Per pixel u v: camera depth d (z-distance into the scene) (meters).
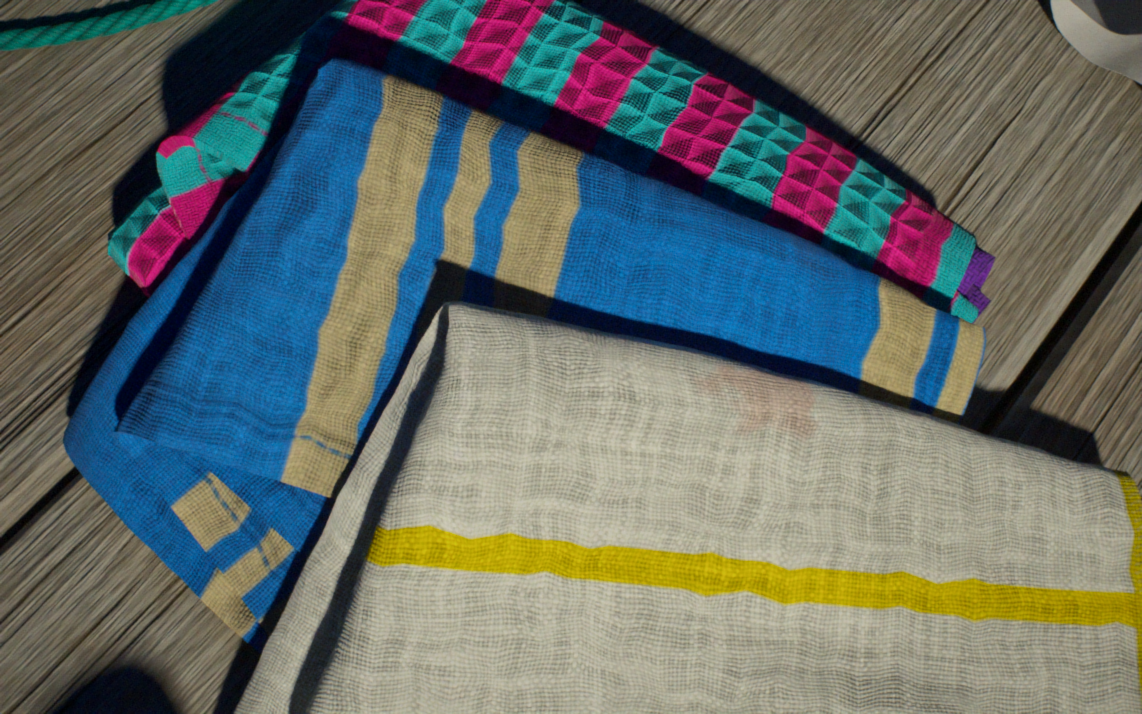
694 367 0.264
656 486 0.263
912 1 0.368
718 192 0.297
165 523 0.284
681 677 0.262
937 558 0.272
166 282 0.296
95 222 0.332
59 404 0.307
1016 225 0.332
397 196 0.281
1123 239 0.359
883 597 0.269
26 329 0.317
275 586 0.278
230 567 0.280
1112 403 0.308
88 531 0.292
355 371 0.279
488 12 0.318
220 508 0.283
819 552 0.267
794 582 0.266
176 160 0.309
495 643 0.259
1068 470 0.284
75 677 0.276
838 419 0.269
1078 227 0.332
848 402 0.272
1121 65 0.351
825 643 0.266
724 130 0.306
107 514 0.294
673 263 0.277
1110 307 0.320
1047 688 0.269
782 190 0.299
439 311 0.270
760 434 0.264
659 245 0.277
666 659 0.263
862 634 0.267
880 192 0.308
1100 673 0.272
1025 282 0.324
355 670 0.250
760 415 0.265
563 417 0.259
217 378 0.274
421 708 0.253
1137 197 0.339
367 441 0.277
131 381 0.291
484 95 0.311
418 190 0.281
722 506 0.264
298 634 0.266
